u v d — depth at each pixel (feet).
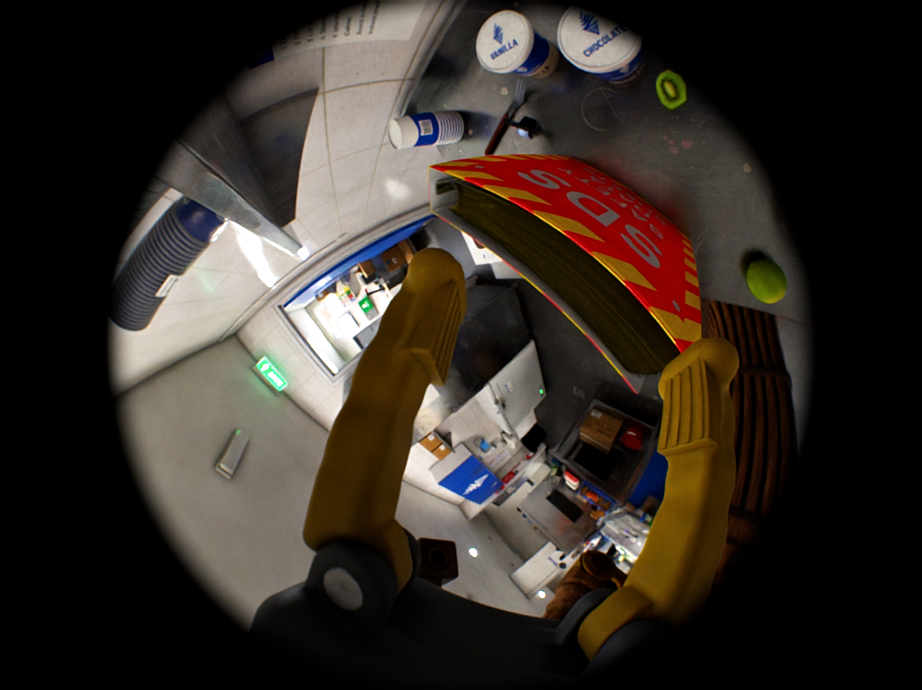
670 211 0.490
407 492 7.562
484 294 6.076
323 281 5.463
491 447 10.815
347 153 1.246
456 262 0.196
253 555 0.856
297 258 3.106
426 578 0.174
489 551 8.055
